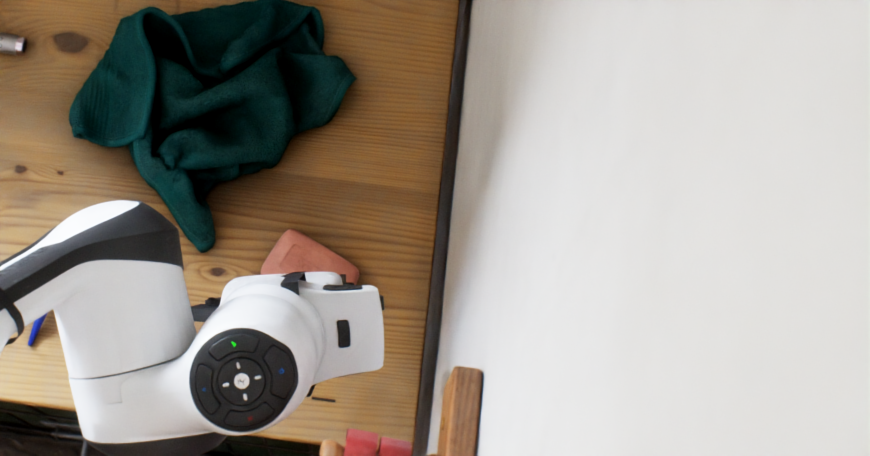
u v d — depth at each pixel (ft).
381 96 4.752
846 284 0.639
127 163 4.732
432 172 4.650
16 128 4.801
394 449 2.635
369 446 2.629
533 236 2.014
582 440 1.353
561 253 1.678
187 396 2.869
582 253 1.502
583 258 1.490
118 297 2.979
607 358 1.266
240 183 4.682
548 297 1.755
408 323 4.487
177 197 4.490
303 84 4.720
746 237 0.828
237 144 4.540
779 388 0.725
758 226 0.804
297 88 4.734
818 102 0.715
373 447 2.627
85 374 3.022
